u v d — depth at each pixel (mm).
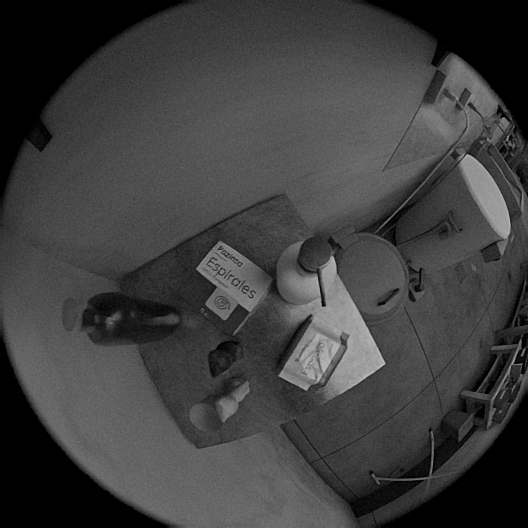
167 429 280
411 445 873
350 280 643
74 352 180
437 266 1018
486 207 493
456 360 1055
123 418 198
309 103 241
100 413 157
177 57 99
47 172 96
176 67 112
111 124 127
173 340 355
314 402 322
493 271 1239
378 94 249
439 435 851
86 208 195
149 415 265
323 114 273
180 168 253
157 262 397
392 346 1130
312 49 141
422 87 227
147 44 60
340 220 879
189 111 177
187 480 192
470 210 572
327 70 183
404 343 1131
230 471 326
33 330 103
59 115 53
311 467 890
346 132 340
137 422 222
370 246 676
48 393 75
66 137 89
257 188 397
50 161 90
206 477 242
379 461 862
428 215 879
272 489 374
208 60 121
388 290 631
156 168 228
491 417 423
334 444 954
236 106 203
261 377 337
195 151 241
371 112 298
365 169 529
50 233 164
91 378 188
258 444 595
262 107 221
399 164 590
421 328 1151
